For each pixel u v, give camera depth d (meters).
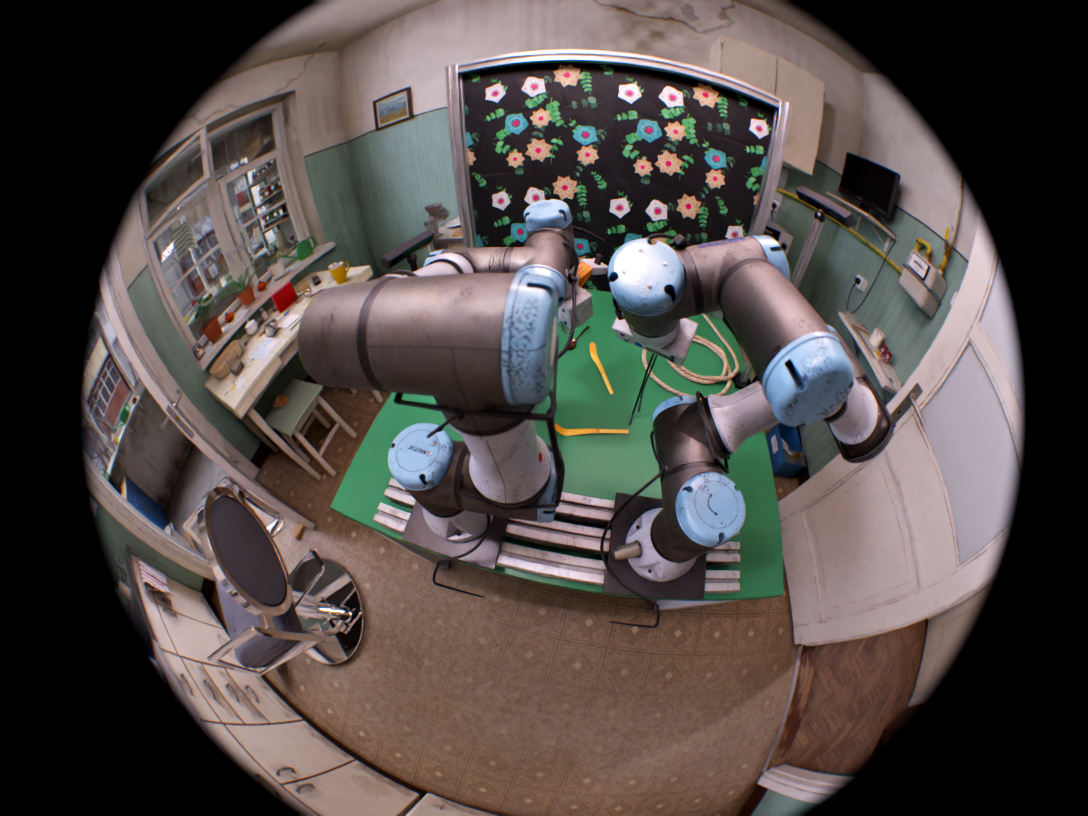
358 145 1.238
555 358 0.191
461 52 0.720
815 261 1.214
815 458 1.246
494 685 0.837
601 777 0.525
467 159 0.700
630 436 0.653
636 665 0.888
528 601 1.076
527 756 0.614
